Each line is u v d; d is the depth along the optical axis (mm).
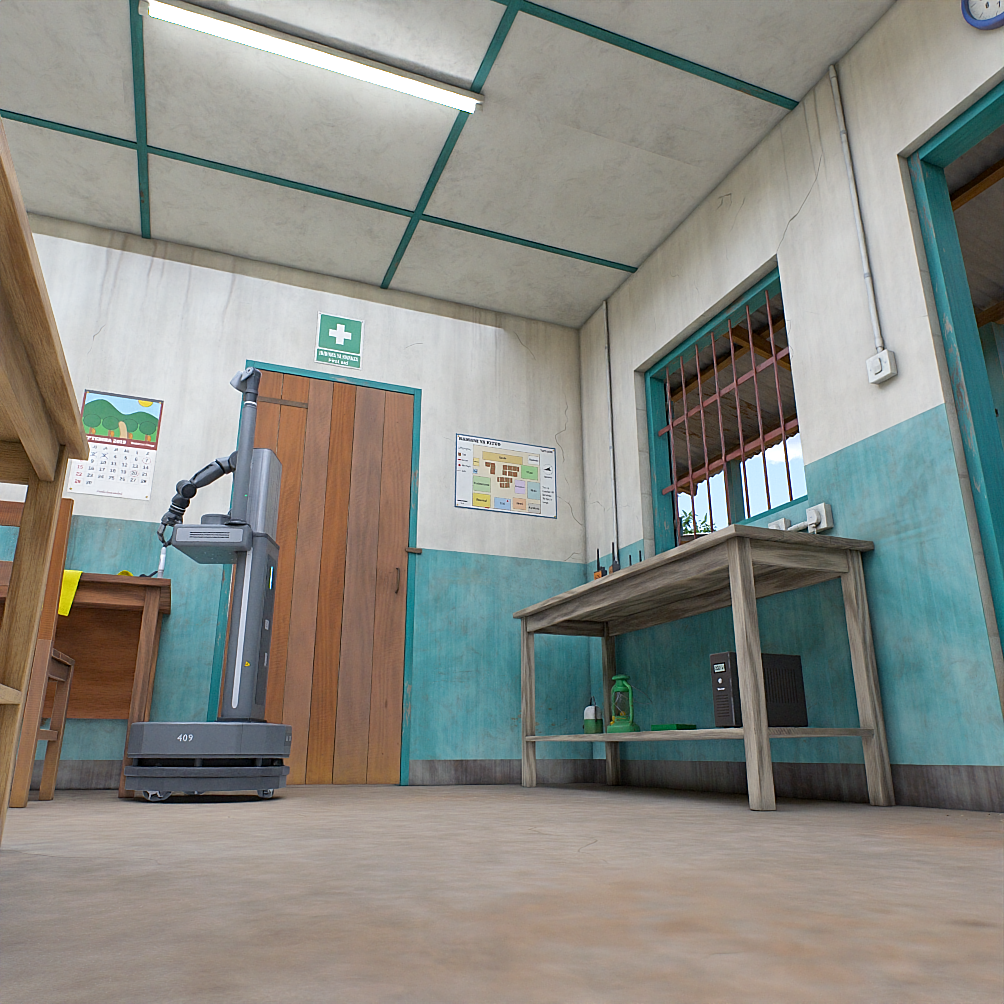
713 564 2449
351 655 3713
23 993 523
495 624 4034
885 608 2439
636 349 4091
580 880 995
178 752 2423
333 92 3056
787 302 3029
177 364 3797
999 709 2059
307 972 580
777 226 3136
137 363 3726
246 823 1758
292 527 3780
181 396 3761
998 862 1134
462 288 4362
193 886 943
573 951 642
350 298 4255
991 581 2167
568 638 4167
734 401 5314
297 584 3712
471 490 4198
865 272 2643
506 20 2742
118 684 3278
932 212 2504
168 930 712
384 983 553
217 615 3542
